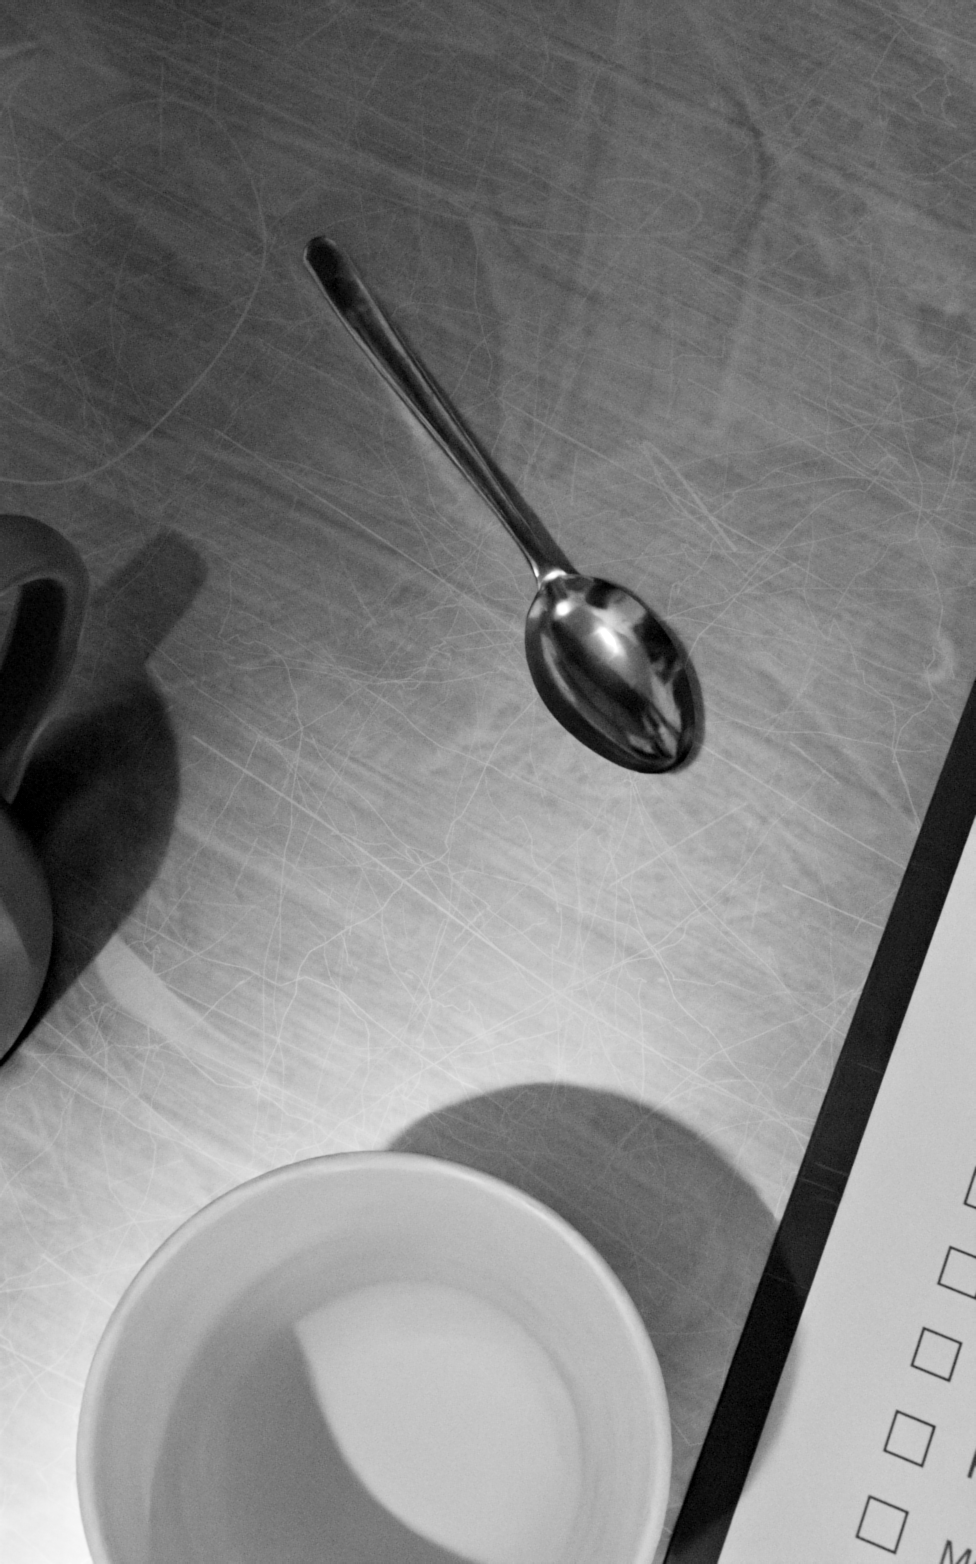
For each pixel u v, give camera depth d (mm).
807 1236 471
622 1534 380
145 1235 475
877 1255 469
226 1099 482
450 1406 459
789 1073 483
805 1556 454
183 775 501
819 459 521
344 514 518
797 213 537
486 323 530
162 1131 481
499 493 506
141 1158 479
